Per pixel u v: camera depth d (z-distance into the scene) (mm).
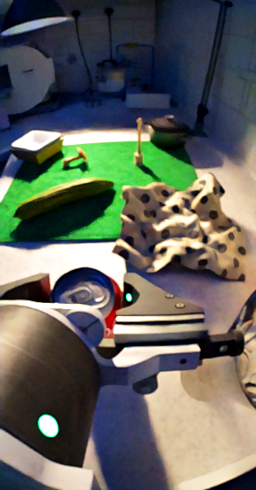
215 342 82
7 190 420
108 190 404
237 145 474
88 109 716
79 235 341
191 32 439
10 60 482
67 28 606
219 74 427
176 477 142
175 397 207
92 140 541
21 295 142
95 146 511
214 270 270
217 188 363
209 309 271
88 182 367
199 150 510
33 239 338
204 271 305
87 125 611
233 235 305
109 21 576
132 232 315
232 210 379
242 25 243
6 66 517
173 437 177
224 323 258
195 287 290
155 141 489
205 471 142
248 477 115
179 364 78
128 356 76
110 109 705
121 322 93
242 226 355
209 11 301
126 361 73
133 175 431
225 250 288
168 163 460
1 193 422
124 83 749
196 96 592
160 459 160
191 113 666
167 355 77
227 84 415
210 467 145
